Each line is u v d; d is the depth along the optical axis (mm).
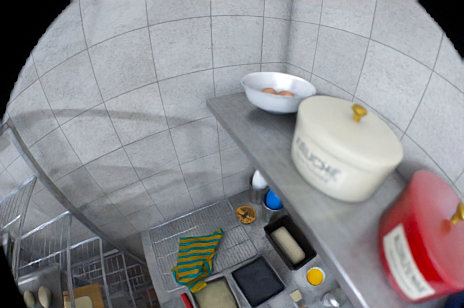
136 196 591
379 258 188
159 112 433
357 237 212
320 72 398
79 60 214
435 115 179
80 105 287
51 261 509
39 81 168
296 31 386
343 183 226
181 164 603
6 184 202
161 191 640
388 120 286
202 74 415
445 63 111
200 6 270
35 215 344
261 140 337
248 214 818
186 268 605
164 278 618
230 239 747
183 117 483
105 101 325
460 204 107
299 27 368
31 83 152
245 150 335
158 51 314
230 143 646
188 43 334
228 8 299
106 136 387
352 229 220
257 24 360
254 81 423
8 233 120
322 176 242
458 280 71
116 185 511
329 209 242
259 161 301
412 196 150
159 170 571
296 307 559
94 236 595
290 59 469
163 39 297
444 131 171
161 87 386
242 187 879
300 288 609
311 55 393
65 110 265
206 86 447
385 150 197
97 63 249
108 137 393
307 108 251
